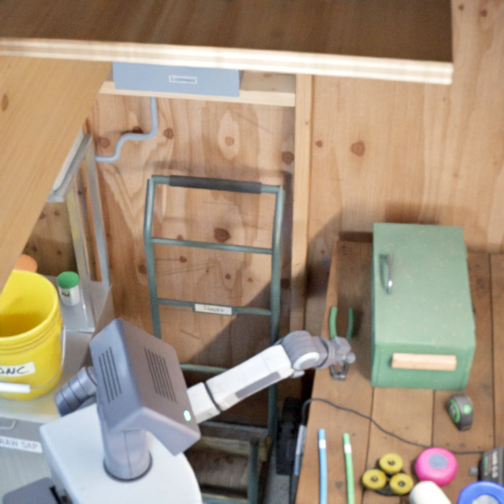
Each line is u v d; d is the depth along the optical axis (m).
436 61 0.480
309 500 2.040
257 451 2.513
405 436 2.147
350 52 0.492
